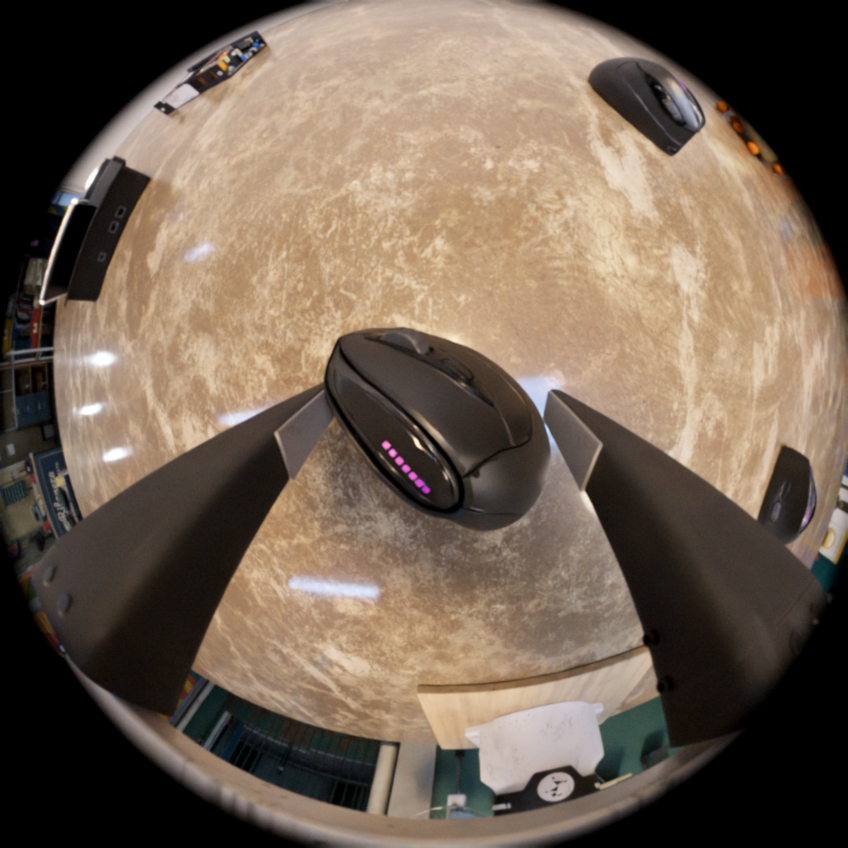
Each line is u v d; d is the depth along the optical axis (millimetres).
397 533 157
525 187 111
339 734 1715
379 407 83
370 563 164
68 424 204
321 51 75
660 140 74
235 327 141
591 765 91
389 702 211
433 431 76
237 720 2390
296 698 241
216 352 146
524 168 108
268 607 189
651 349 122
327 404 95
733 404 119
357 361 88
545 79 80
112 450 183
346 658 194
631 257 112
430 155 111
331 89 96
